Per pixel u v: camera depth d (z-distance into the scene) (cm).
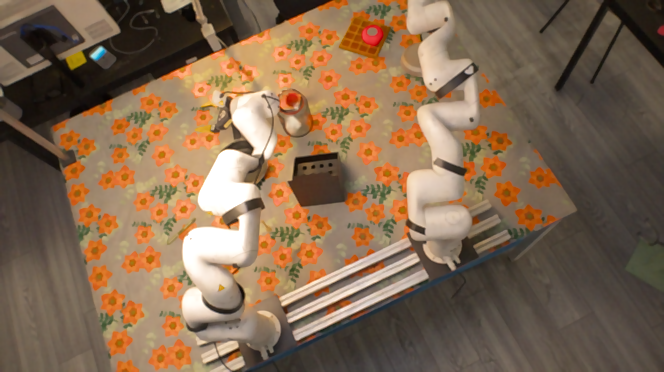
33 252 272.2
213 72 202.6
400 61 178.0
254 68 200.9
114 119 200.1
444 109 134.7
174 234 179.4
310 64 198.5
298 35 204.2
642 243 236.0
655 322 223.7
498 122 180.2
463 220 133.6
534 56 279.1
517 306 233.2
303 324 162.9
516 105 269.7
